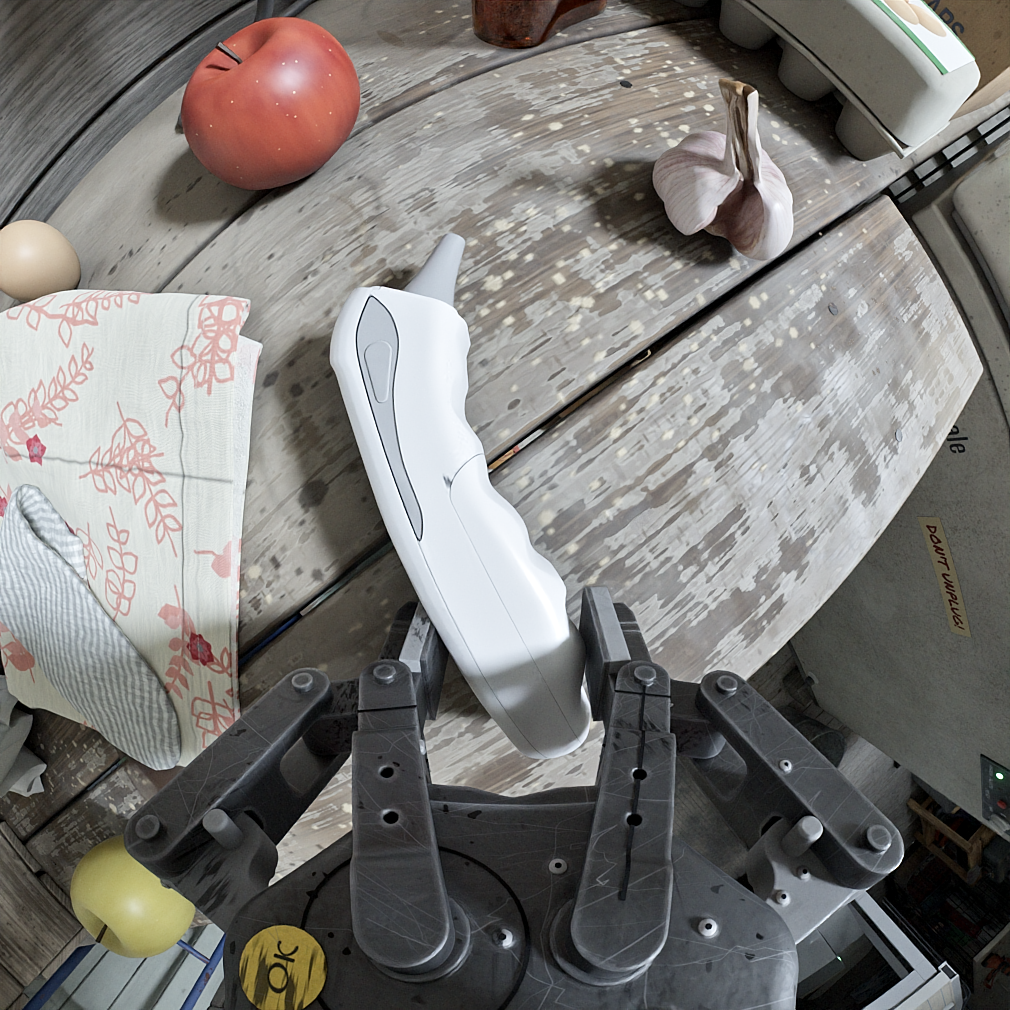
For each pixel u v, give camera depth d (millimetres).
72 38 74
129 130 143
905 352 141
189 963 467
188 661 138
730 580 143
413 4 130
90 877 94
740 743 65
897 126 97
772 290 140
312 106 93
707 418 141
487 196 137
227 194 135
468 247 138
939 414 143
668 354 140
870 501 143
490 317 139
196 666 138
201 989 368
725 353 140
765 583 144
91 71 94
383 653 101
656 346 455
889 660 502
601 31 134
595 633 105
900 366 142
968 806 353
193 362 124
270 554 141
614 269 139
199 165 133
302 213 136
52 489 121
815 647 785
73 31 71
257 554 141
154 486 132
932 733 425
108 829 146
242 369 128
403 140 135
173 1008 353
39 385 108
